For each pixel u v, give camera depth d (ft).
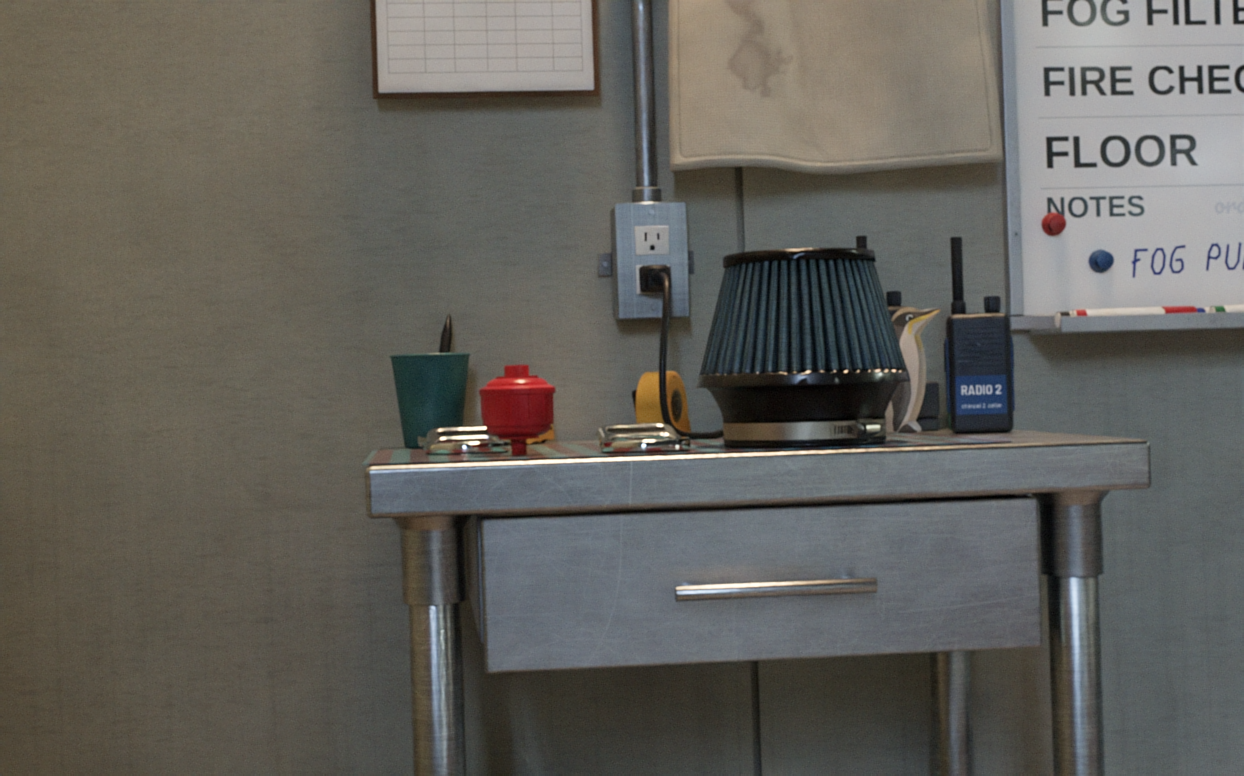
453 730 4.535
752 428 4.707
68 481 5.805
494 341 5.954
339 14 5.911
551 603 4.520
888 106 5.893
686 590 4.416
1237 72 6.191
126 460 5.825
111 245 5.826
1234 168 6.187
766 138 5.775
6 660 5.779
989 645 4.637
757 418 4.695
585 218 5.989
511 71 5.858
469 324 5.945
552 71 5.872
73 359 5.810
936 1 5.897
